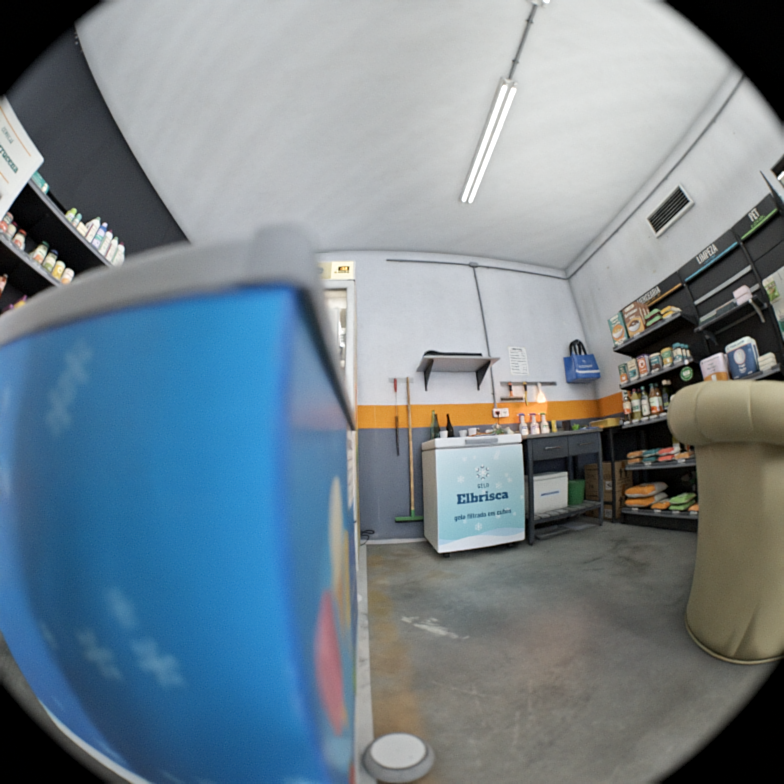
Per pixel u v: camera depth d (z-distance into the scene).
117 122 0.828
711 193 0.806
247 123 1.308
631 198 1.702
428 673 0.626
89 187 0.901
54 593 0.093
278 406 0.151
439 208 2.310
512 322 2.818
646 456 1.604
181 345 0.154
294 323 0.169
